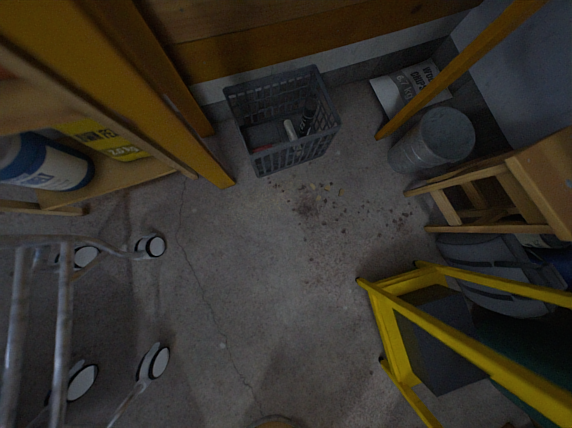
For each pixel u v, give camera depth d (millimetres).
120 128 431
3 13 177
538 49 755
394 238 914
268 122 921
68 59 218
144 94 286
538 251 851
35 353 686
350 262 870
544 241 785
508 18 444
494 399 854
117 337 719
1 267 712
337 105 989
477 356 346
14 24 184
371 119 1001
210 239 811
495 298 744
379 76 1048
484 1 838
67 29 197
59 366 470
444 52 1025
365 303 849
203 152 497
